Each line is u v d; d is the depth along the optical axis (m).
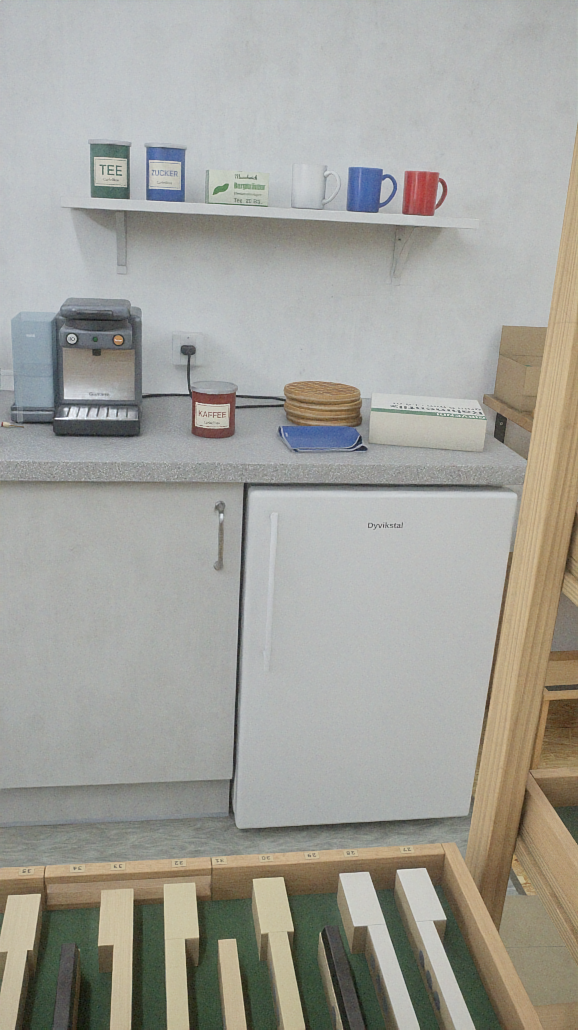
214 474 1.654
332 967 0.553
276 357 2.220
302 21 1.962
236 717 1.938
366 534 1.745
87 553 1.714
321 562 1.752
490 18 2.015
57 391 1.866
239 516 1.733
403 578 1.791
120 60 1.937
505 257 2.215
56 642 1.770
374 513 1.731
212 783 2.021
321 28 1.972
